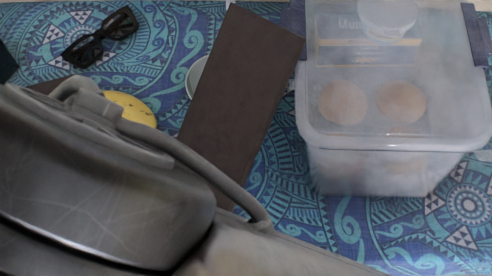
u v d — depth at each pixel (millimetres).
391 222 907
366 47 1001
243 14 850
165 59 1066
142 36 1093
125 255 162
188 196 174
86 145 158
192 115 905
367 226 903
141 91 1033
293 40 789
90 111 191
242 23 850
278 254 206
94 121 191
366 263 890
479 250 878
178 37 1092
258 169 956
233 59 857
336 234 898
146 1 1138
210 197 190
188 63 1062
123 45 1085
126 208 159
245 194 226
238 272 188
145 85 1040
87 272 157
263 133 819
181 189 172
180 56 1070
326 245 890
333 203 924
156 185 164
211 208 188
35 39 1097
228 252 191
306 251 228
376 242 891
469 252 879
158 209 165
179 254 178
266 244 208
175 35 1094
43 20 1120
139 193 160
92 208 155
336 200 927
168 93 1031
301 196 931
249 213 227
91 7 1134
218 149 865
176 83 1039
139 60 1066
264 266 196
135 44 1086
